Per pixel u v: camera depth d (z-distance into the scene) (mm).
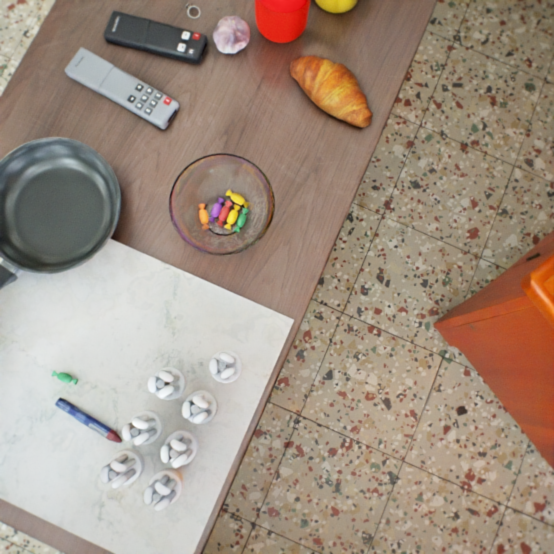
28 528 727
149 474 740
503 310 873
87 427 748
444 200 1265
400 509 1152
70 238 786
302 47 850
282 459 1163
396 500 1154
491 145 1289
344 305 1219
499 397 1140
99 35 846
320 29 856
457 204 1264
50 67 835
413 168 1275
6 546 1121
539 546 1145
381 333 1211
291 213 806
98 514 730
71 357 762
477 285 1234
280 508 1146
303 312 784
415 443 1175
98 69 817
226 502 1146
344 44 853
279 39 830
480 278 1237
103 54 840
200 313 777
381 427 1178
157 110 808
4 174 776
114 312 774
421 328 1215
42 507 729
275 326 776
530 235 1256
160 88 833
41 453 741
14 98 825
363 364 1199
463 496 1159
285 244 798
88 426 738
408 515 1150
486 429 1183
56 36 844
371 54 851
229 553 1130
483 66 1322
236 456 749
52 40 842
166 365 764
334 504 1150
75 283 779
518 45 1334
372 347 1206
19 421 747
